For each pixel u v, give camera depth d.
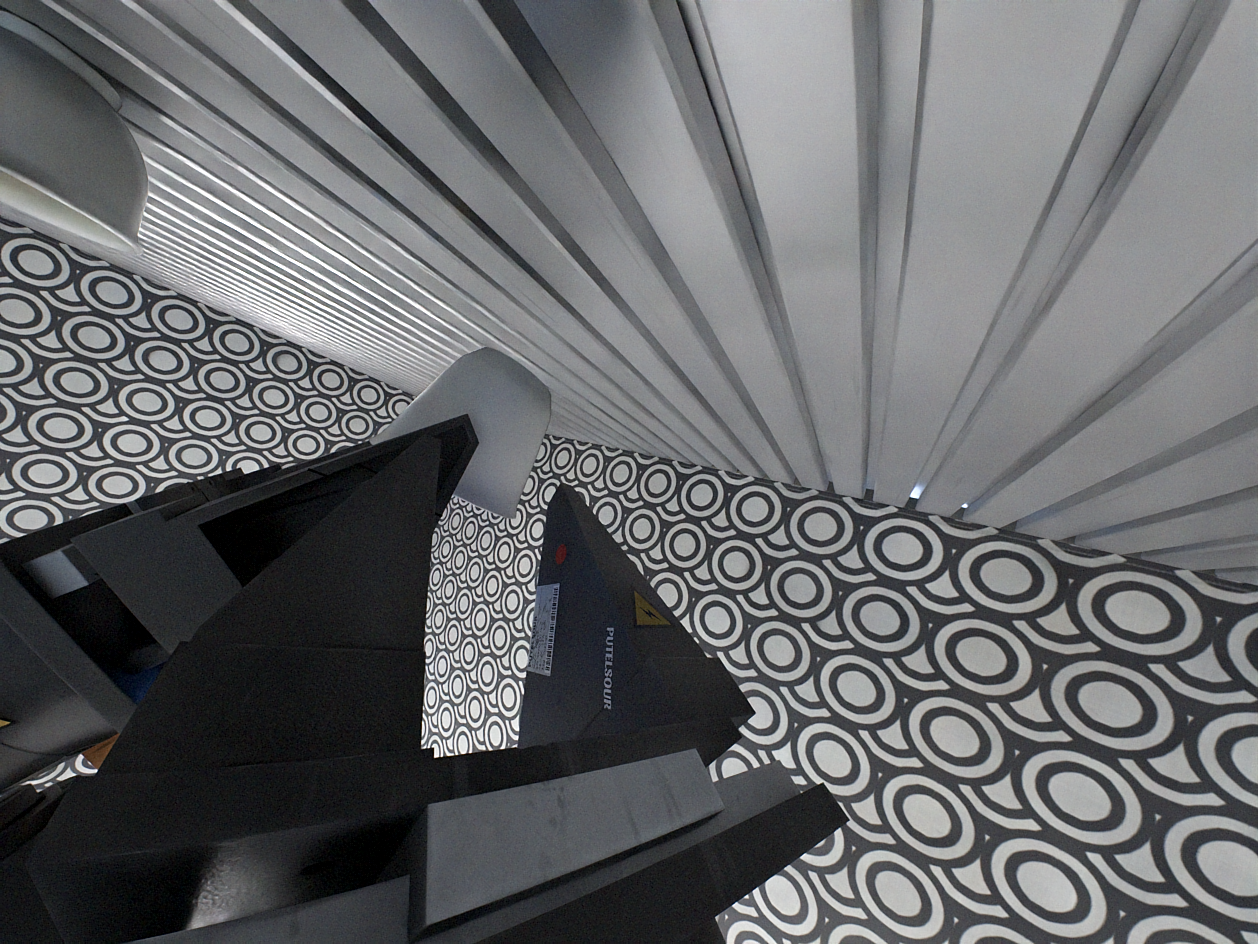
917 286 0.097
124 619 0.082
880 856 0.278
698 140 0.080
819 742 0.321
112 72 0.107
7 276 0.379
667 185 0.093
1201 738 0.202
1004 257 0.080
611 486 0.545
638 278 0.136
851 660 0.322
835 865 0.293
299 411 0.643
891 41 0.061
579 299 0.165
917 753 0.281
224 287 0.374
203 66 0.097
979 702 0.267
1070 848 0.223
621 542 0.509
